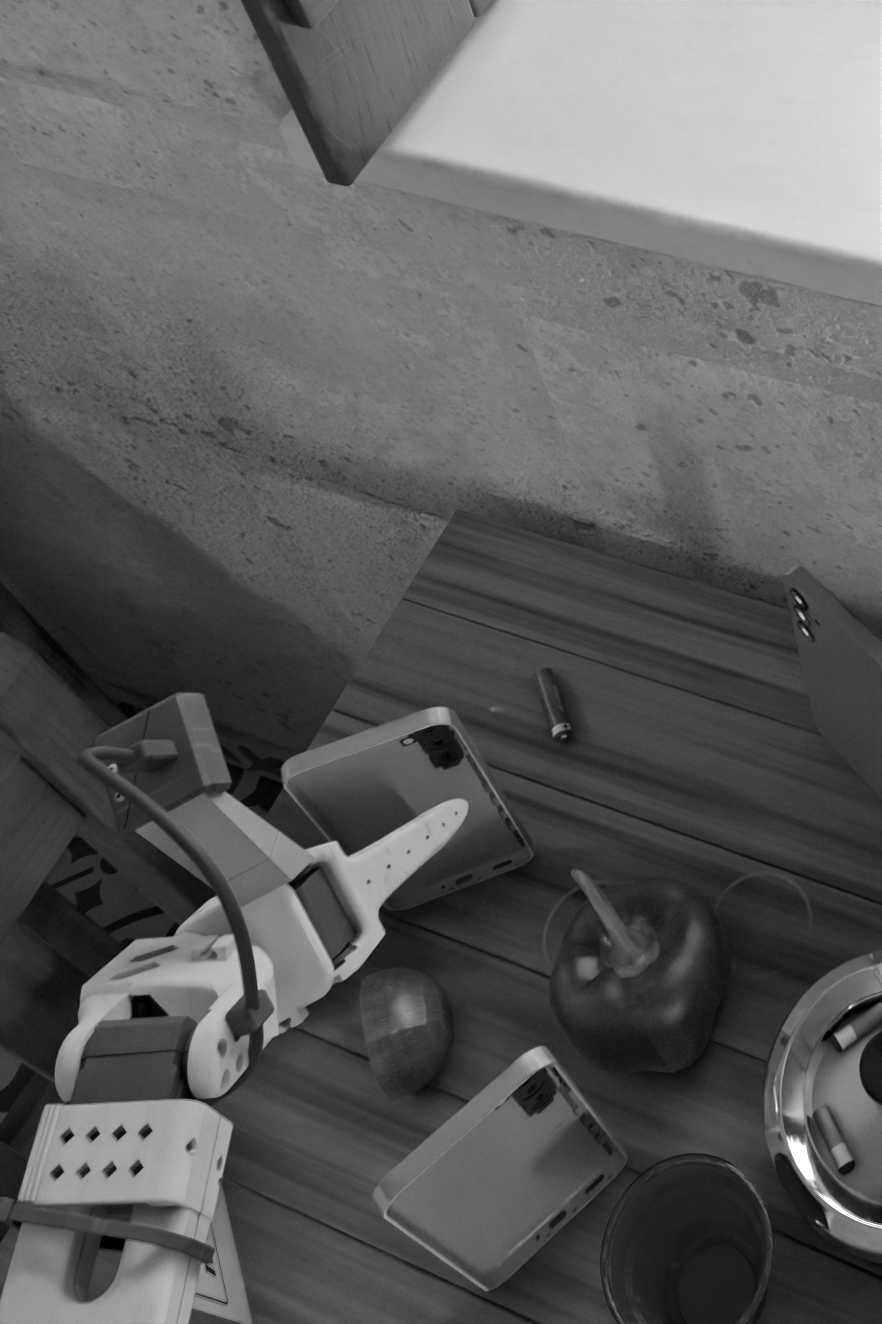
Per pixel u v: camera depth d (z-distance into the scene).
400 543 1.126
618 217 0.706
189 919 0.596
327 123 0.683
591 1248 0.725
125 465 1.210
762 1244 0.671
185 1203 0.491
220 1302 0.695
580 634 0.930
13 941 0.810
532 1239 0.727
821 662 0.792
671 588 0.945
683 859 0.838
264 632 1.384
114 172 0.884
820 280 0.687
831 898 0.819
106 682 1.702
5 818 0.782
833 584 0.936
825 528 0.890
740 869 0.833
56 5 0.782
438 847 0.649
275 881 0.585
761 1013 0.785
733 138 0.723
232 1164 0.759
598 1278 0.717
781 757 0.871
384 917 0.831
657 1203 0.683
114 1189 0.487
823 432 0.817
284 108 0.778
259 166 0.825
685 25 0.777
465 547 0.975
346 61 0.687
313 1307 0.718
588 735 0.888
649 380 0.841
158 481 1.210
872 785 0.850
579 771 0.875
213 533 1.250
